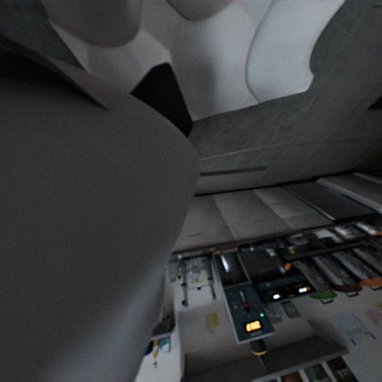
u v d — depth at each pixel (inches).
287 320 36.42
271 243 42.08
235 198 54.63
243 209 48.42
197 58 3.16
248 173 53.77
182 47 2.67
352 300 39.74
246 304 28.76
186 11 2.51
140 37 2.35
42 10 2.47
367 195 48.57
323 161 55.75
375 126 43.31
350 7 3.09
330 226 39.51
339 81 29.35
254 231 39.50
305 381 28.21
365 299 39.85
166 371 29.84
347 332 34.11
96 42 2.41
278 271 39.40
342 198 51.77
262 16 2.30
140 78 3.35
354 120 39.62
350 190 51.81
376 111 38.17
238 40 2.70
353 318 36.29
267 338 33.67
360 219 41.57
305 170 59.49
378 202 44.87
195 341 33.61
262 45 3.23
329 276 40.64
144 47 2.54
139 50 2.63
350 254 44.94
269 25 2.79
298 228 39.97
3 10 2.40
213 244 36.08
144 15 2.08
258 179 59.13
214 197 55.74
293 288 33.30
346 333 33.97
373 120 40.93
